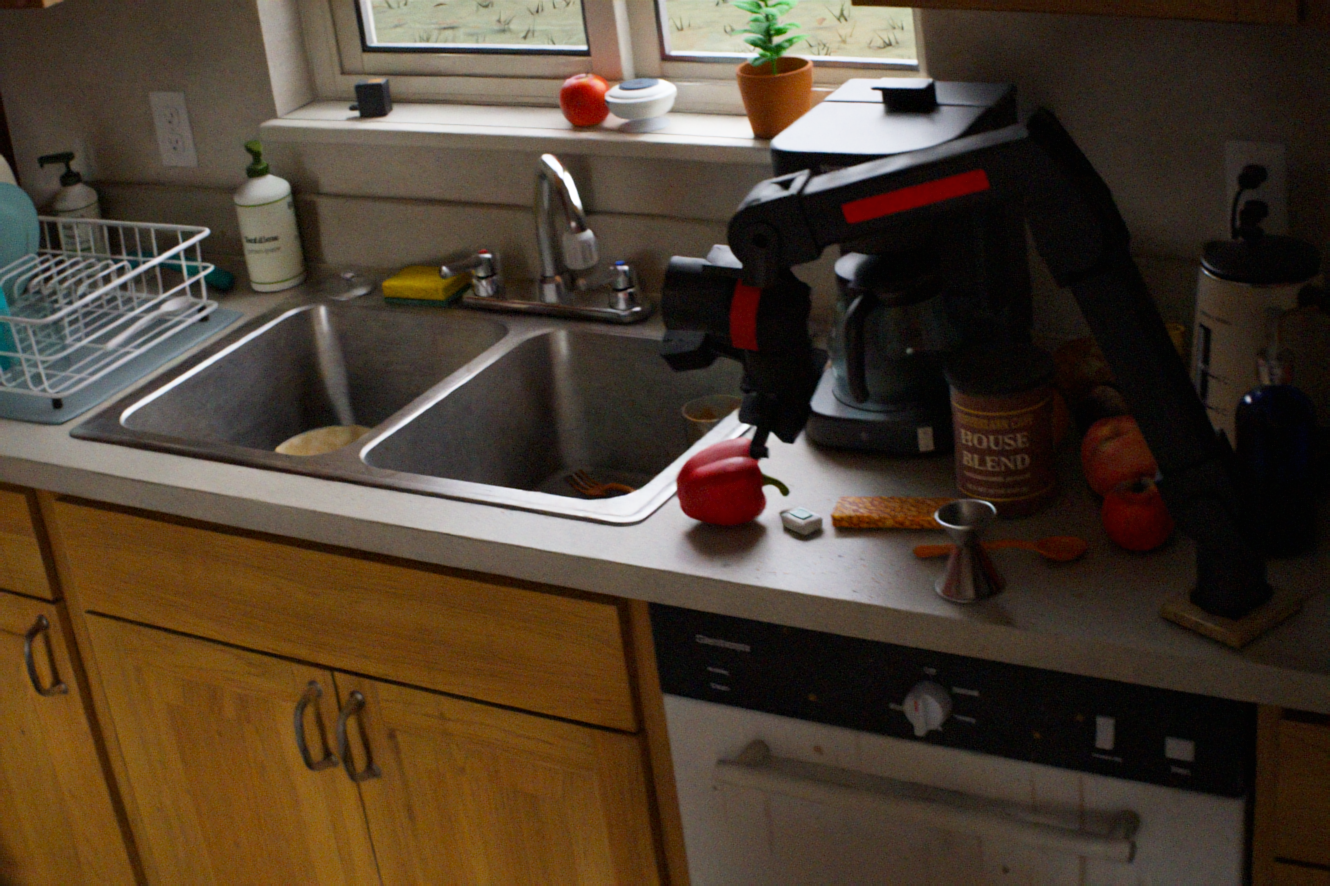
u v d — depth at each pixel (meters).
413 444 2.476
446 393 2.522
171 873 2.759
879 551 2.045
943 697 1.975
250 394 2.778
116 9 3.014
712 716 2.152
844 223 1.774
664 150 2.606
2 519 2.621
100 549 2.539
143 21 2.996
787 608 2.008
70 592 2.642
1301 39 2.168
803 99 2.537
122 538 2.507
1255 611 1.825
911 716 1.988
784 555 2.062
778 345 1.852
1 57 3.181
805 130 2.184
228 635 2.480
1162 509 1.951
